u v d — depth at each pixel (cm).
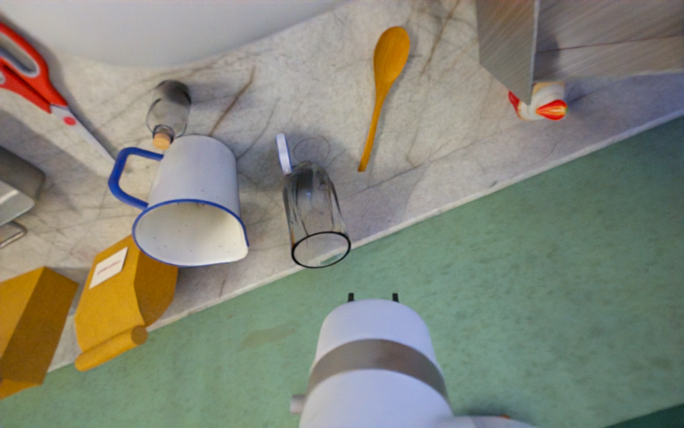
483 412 35.4
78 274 58.7
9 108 37.0
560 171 48.7
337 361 16.7
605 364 34.2
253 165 49.7
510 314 40.0
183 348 54.0
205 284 58.4
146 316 46.8
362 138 50.4
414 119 49.9
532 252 43.4
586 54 31.1
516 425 12.8
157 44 9.6
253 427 42.8
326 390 15.4
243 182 51.6
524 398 34.9
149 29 9.1
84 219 50.3
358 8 37.2
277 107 43.8
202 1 8.8
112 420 50.8
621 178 44.9
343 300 48.9
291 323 49.7
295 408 17.8
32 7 8.2
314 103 44.5
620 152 47.2
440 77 45.7
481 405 35.8
